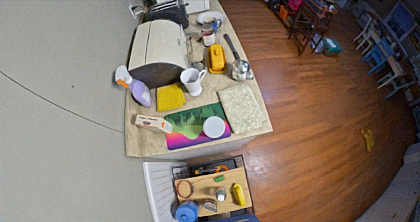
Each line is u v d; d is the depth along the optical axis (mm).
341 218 1056
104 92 415
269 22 2113
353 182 1198
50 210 103
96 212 239
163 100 631
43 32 116
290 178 1328
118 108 500
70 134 236
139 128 619
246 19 2140
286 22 1952
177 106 634
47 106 166
